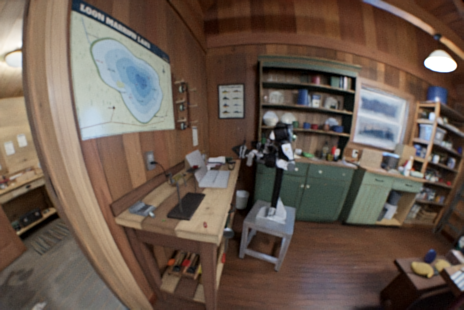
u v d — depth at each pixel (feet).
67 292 3.178
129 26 1.533
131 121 2.209
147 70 2.265
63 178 1.357
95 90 1.435
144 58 2.094
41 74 0.800
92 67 1.276
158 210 2.246
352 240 4.637
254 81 5.336
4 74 2.074
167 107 3.206
